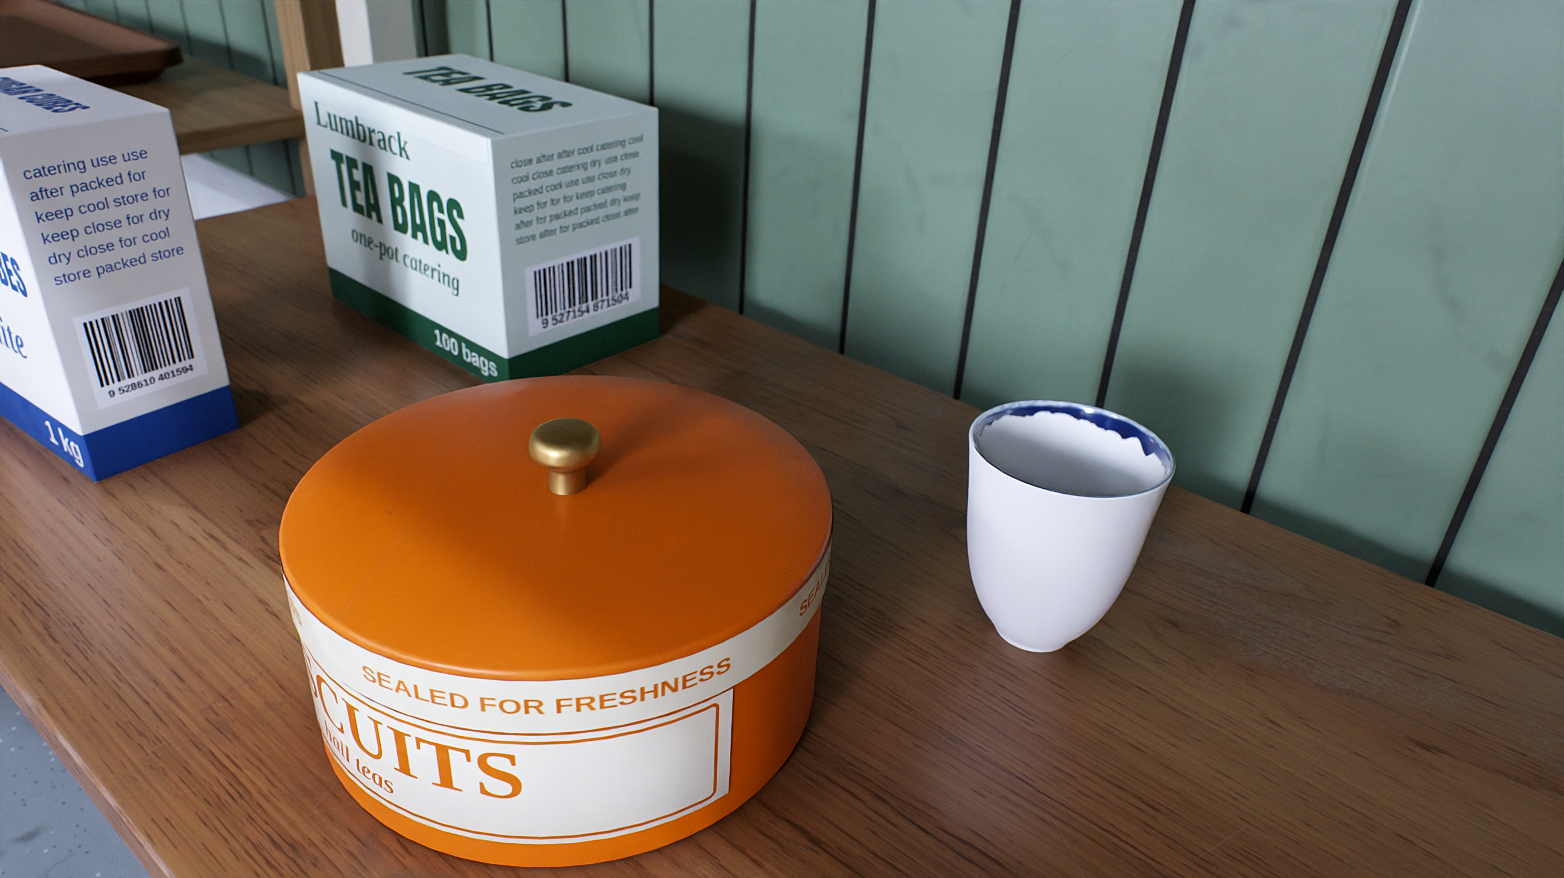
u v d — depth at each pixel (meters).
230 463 0.556
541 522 0.369
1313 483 0.592
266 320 0.709
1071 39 0.594
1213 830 0.382
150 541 0.494
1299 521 0.604
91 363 0.512
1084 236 0.629
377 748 0.341
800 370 0.688
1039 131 0.625
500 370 0.633
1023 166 0.639
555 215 0.614
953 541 0.530
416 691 0.317
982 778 0.397
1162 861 0.369
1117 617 0.485
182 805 0.367
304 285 0.763
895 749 0.408
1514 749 0.426
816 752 0.404
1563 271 0.487
